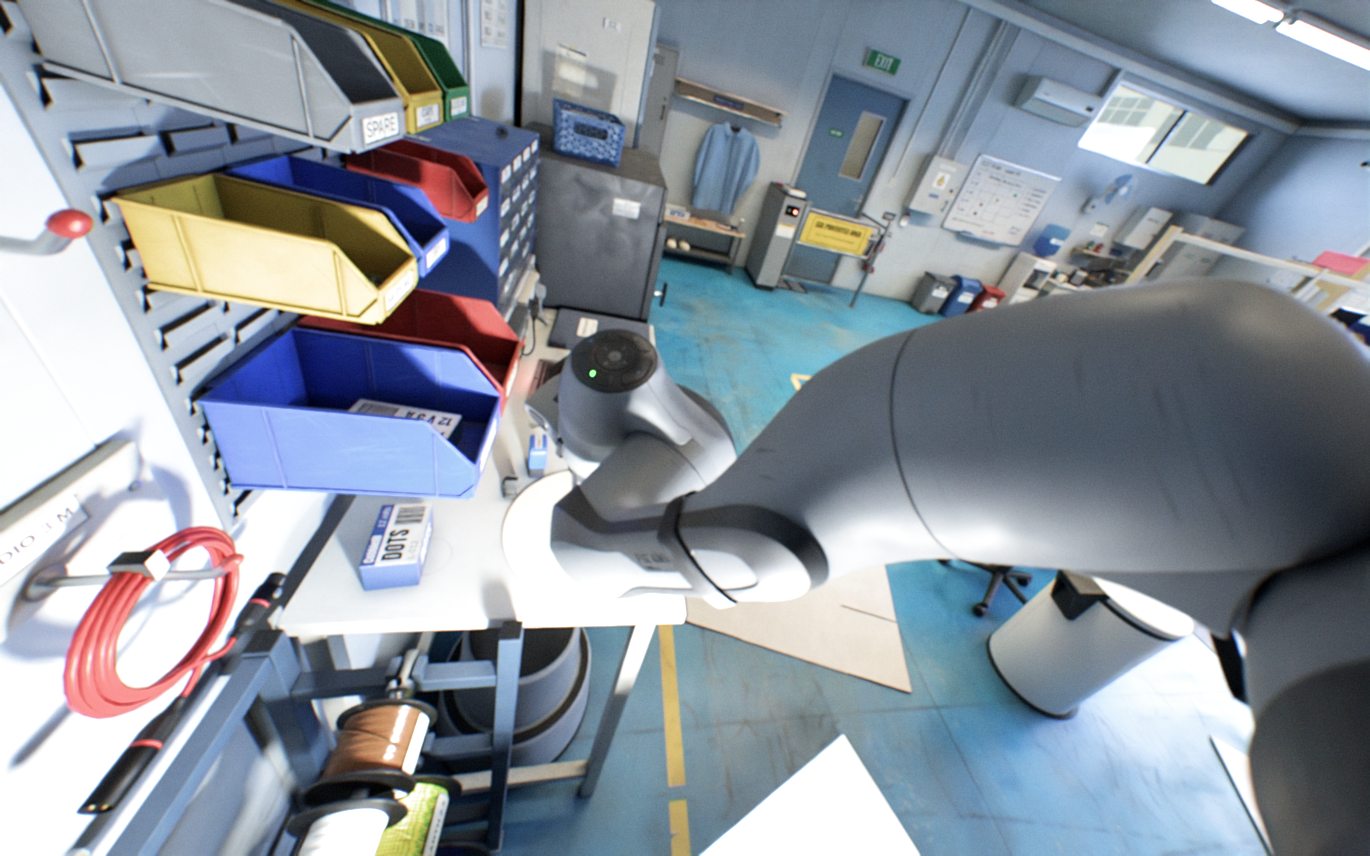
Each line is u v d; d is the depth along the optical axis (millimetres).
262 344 531
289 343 565
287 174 525
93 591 397
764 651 1646
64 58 312
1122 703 1878
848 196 5117
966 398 164
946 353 178
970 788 1470
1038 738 1662
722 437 398
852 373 215
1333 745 92
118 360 385
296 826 499
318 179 537
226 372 484
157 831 436
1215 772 1755
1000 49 4512
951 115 4778
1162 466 128
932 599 2044
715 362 3299
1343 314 2938
